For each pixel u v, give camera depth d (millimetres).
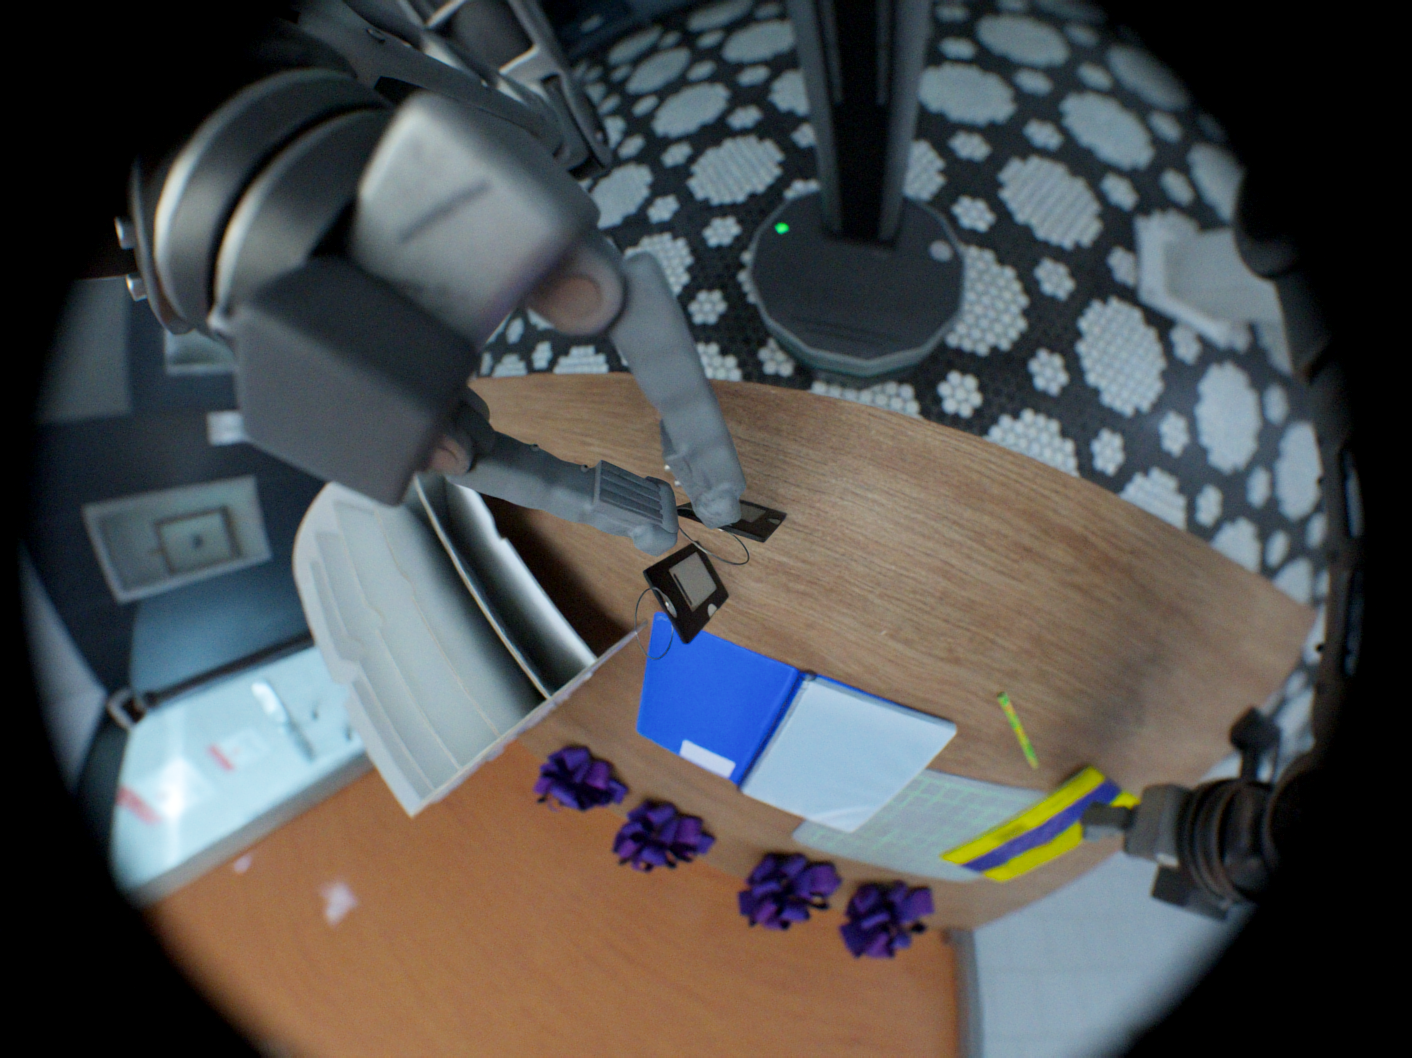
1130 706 107
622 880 348
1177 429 304
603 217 953
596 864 366
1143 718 98
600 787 386
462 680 203
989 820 178
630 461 267
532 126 72
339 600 210
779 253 558
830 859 281
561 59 75
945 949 190
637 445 261
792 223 520
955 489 166
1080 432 500
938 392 686
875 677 216
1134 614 106
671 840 350
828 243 506
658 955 236
